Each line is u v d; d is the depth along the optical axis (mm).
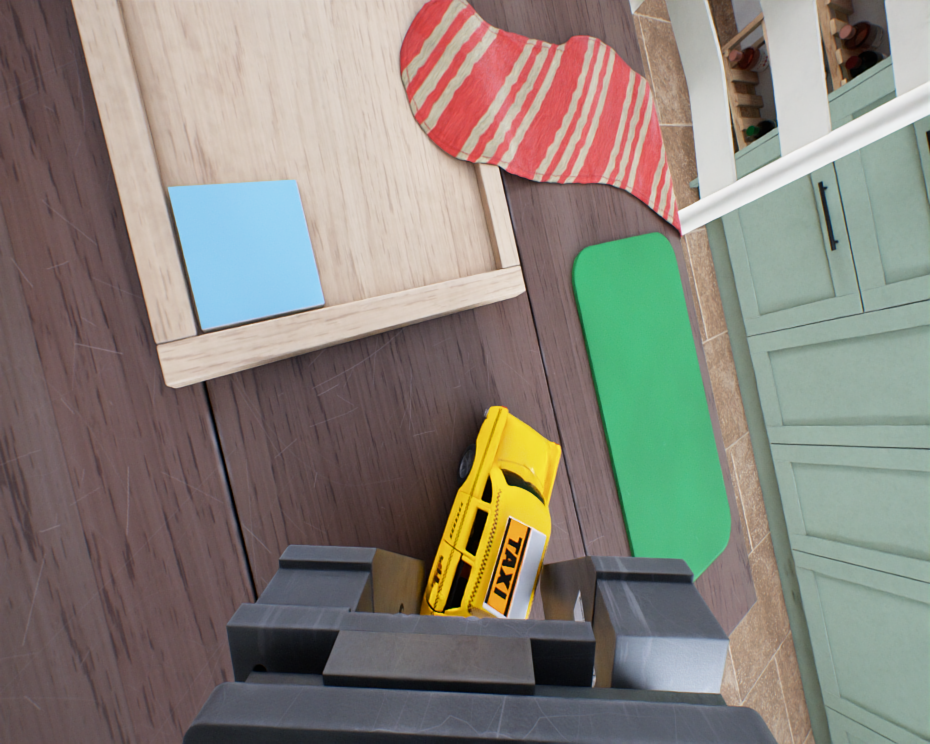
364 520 175
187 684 140
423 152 202
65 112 138
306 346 160
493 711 60
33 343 129
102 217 140
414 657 68
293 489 162
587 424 246
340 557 94
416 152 200
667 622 80
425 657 68
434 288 190
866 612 1411
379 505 179
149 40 149
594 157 269
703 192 608
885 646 1382
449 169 209
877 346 1235
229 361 146
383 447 182
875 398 1266
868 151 1163
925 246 1103
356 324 170
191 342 141
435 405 197
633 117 292
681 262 311
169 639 139
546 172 245
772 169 521
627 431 259
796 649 1710
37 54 136
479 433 191
